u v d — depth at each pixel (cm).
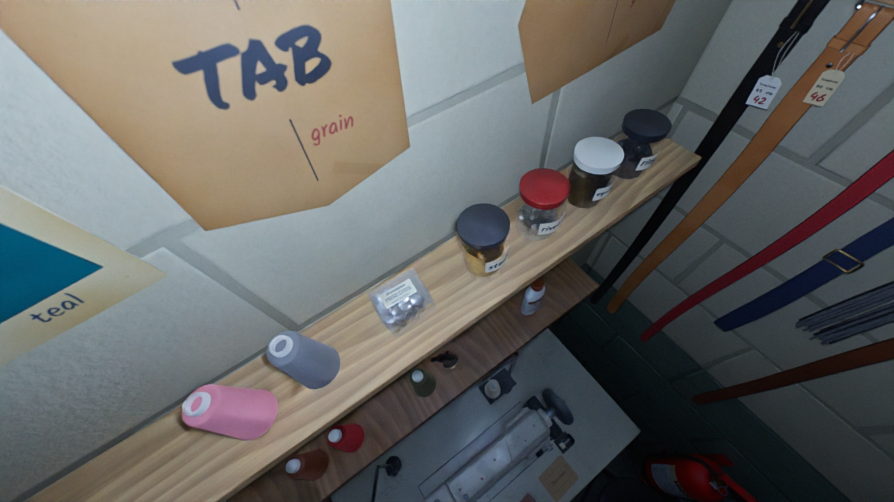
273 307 38.9
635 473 176.2
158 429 39.2
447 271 48.0
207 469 36.5
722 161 64.5
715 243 74.9
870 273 54.5
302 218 32.3
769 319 73.5
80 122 18.6
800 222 59.0
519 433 100.4
